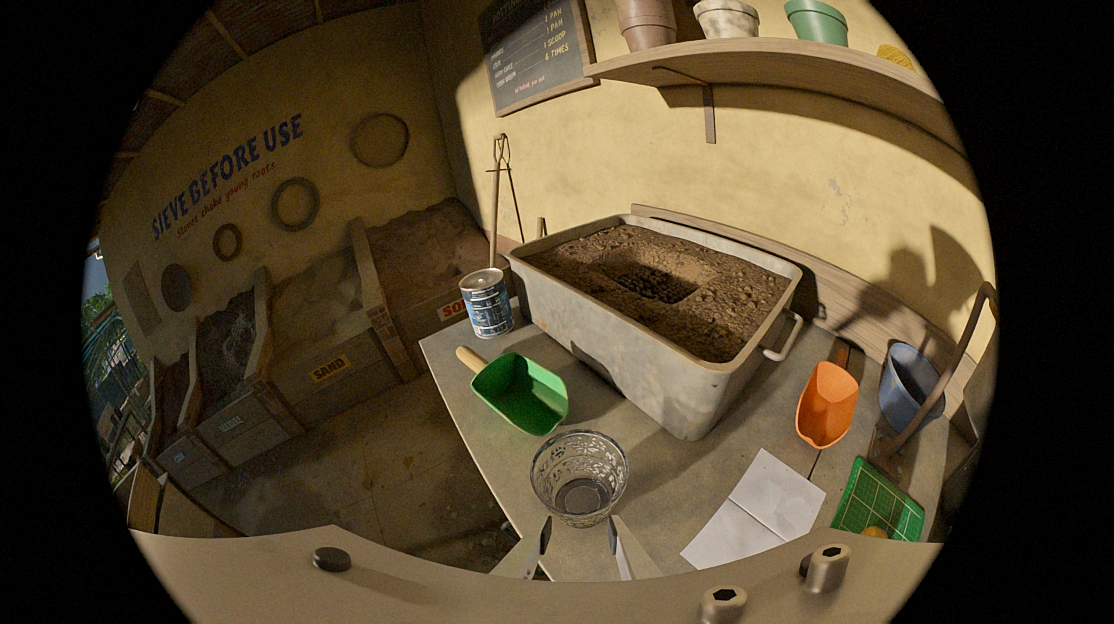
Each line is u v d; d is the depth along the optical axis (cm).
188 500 26.8
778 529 18.5
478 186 175.9
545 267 53.3
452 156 194.3
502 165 136.5
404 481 111.4
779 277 39.0
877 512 11.4
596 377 44.2
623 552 8.5
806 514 18.1
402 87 153.8
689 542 21.5
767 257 40.9
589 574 21.2
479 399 44.0
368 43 116.9
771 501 21.6
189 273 102.8
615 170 78.9
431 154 194.7
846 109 18.4
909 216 15.8
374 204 188.3
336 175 160.5
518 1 59.1
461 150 174.1
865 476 16.5
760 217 48.0
